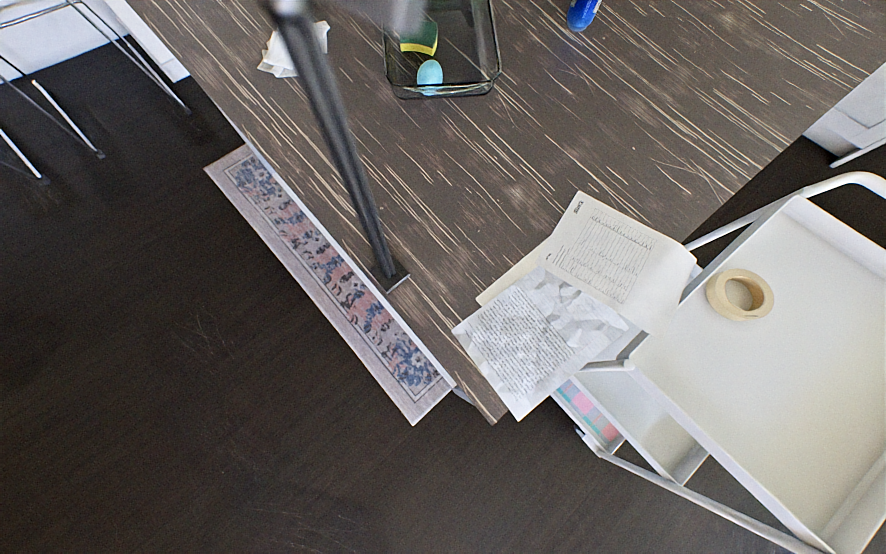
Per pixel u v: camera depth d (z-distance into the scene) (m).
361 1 0.152
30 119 1.724
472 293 0.684
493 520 1.322
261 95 0.796
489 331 0.663
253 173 1.692
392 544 1.291
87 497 1.314
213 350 1.460
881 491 0.646
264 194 1.664
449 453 1.379
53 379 1.417
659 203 0.754
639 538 1.328
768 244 0.793
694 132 0.807
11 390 1.404
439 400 1.428
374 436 1.387
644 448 0.974
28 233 1.574
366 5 0.152
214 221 1.621
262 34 0.842
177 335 1.473
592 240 0.724
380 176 0.751
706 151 0.794
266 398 1.414
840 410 0.700
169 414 1.390
